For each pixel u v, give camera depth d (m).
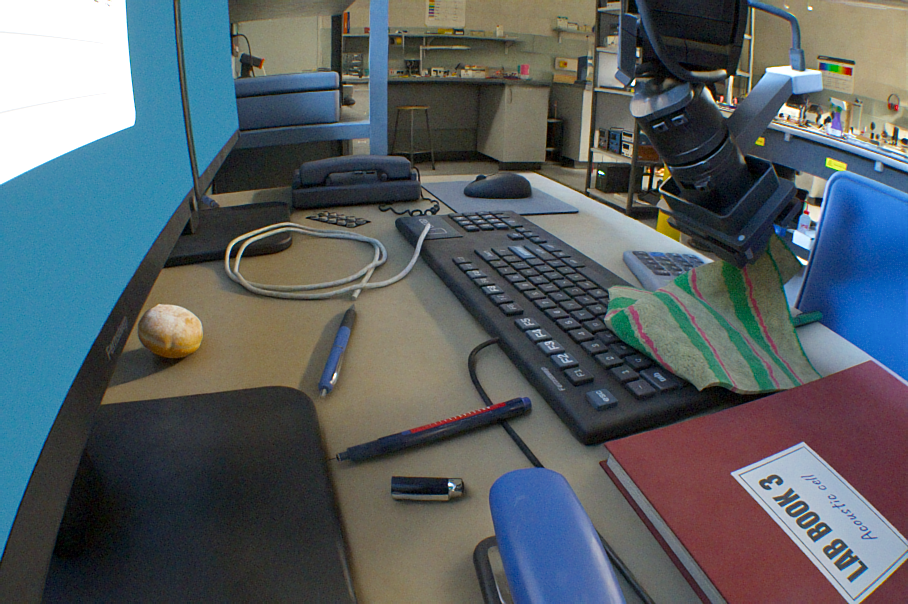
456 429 0.305
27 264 0.111
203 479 0.247
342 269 0.549
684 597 0.199
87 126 0.160
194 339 0.369
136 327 0.422
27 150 0.112
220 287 0.504
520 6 4.906
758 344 0.381
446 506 0.259
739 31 0.235
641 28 0.261
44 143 0.123
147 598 0.175
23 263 0.109
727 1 0.224
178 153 0.331
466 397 0.348
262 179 1.702
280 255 0.588
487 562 0.217
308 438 0.284
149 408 0.298
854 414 0.289
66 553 0.180
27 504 0.090
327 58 4.628
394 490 0.257
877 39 3.727
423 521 0.249
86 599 0.166
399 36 4.694
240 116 0.941
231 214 0.707
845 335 0.460
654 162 3.452
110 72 0.185
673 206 0.385
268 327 0.430
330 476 0.276
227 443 0.275
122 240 0.199
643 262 0.545
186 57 0.371
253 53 2.568
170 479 0.244
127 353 0.381
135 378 0.350
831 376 0.335
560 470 0.283
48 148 0.126
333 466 0.283
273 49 2.594
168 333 0.349
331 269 0.549
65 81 0.136
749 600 0.176
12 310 0.100
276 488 0.247
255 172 1.684
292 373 0.368
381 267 0.556
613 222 0.743
